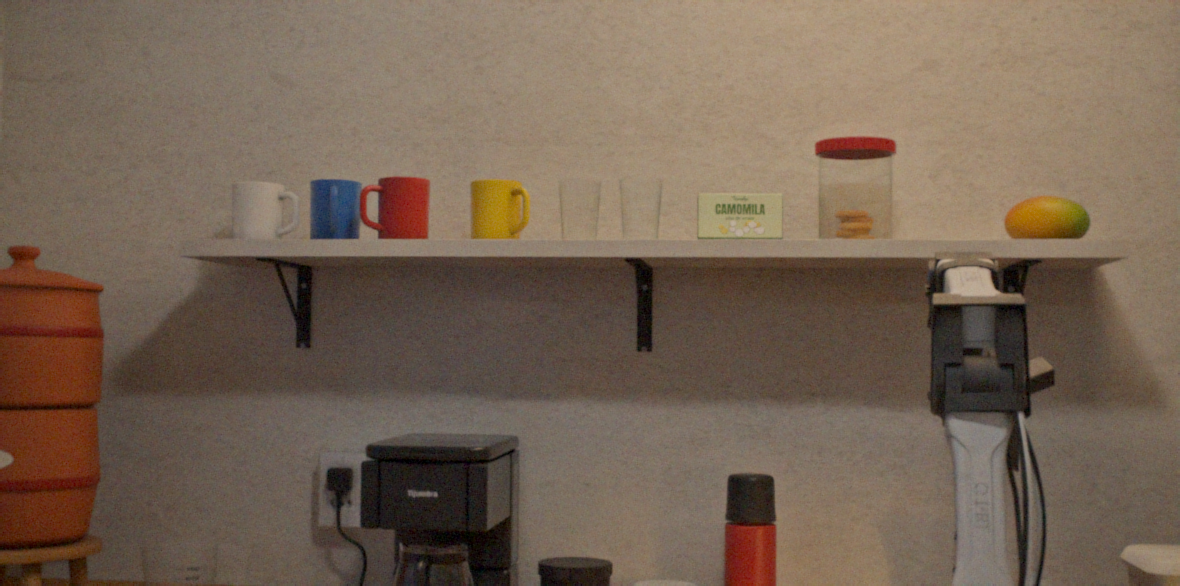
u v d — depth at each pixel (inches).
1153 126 82.19
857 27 84.94
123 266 90.86
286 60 90.00
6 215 92.21
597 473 85.79
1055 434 82.08
